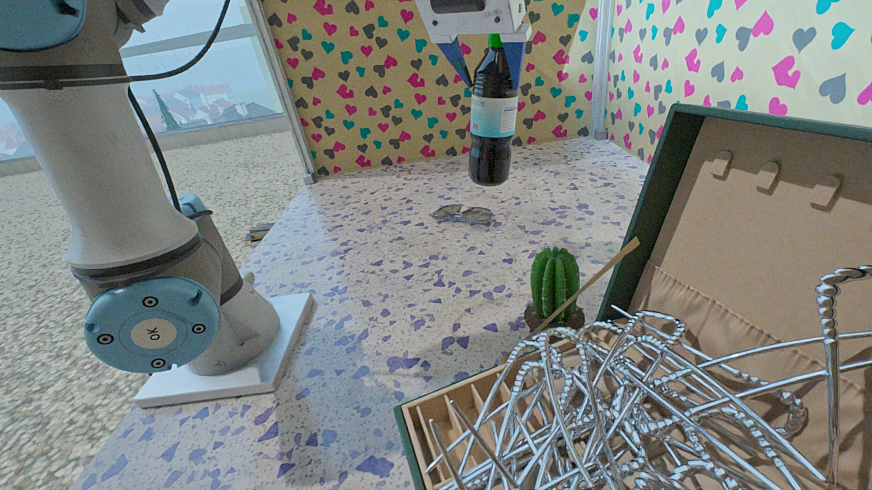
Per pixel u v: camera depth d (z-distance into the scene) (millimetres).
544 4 943
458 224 750
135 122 280
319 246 753
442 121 1083
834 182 183
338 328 528
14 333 2137
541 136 1117
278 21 941
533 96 1057
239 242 2765
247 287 489
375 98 1044
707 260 247
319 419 404
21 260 3067
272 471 361
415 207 852
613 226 659
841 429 186
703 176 245
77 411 1556
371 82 1022
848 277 155
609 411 216
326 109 1054
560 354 258
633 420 215
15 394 1698
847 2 416
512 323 488
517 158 1040
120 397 1589
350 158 1130
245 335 473
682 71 707
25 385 1741
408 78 1020
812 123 170
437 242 699
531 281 387
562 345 295
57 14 211
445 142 1115
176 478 369
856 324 181
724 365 222
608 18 941
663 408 241
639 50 842
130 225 281
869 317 177
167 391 448
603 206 728
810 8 457
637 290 299
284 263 713
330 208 919
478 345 463
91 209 267
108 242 276
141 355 302
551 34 978
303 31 954
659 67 777
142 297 285
